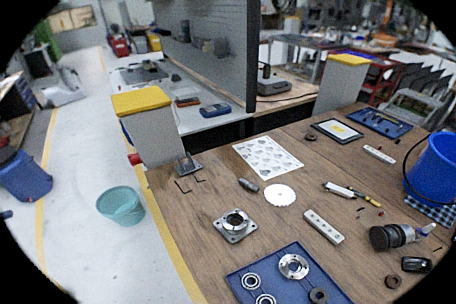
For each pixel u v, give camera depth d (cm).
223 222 66.0
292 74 378.0
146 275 128.4
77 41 807.0
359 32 1016.4
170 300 115.6
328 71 136.6
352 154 100.1
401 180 85.1
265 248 64.1
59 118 308.6
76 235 150.7
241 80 128.0
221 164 96.3
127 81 188.2
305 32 749.4
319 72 351.3
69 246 142.4
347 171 90.9
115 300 112.9
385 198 78.0
